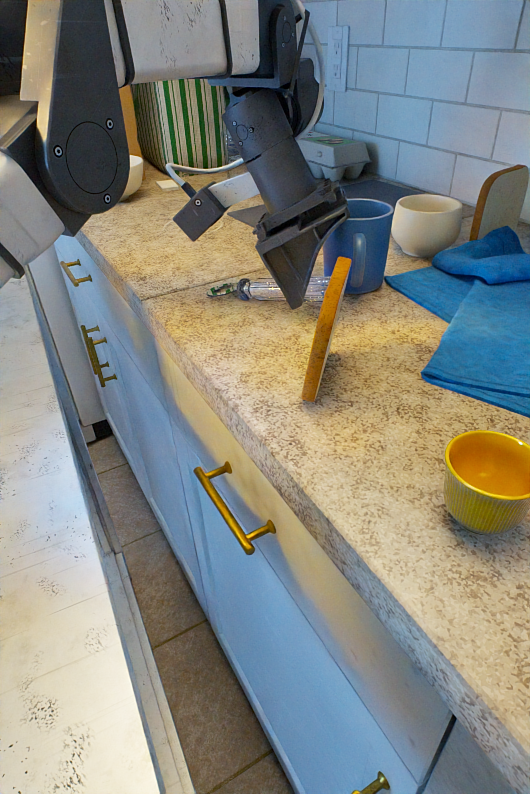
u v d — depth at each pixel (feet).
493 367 1.594
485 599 0.997
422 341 1.784
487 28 2.566
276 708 2.693
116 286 2.471
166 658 3.913
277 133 1.594
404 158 3.324
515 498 0.969
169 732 3.100
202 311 2.016
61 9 0.853
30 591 1.070
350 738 1.725
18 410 1.575
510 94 2.574
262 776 3.287
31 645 0.977
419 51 2.958
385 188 3.303
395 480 1.258
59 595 1.061
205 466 2.170
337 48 3.497
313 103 1.741
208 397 1.696
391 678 1.200
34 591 1.070
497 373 1.568
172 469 2.930
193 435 2.176
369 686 1.341
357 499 1.212
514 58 2.498
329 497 1.220
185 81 3.400
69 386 5.379
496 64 2.586
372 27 3.200
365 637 1.256
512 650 0.916
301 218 1.748
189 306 2.054
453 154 2.986
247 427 1.453
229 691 3.708
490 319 1.814
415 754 1.223
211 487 1.742
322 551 1.318
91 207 1.019
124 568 4.041
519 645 0.923
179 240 2.673
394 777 1.401
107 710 0.881
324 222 1.645
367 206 2.098
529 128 2.546
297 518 1.399
